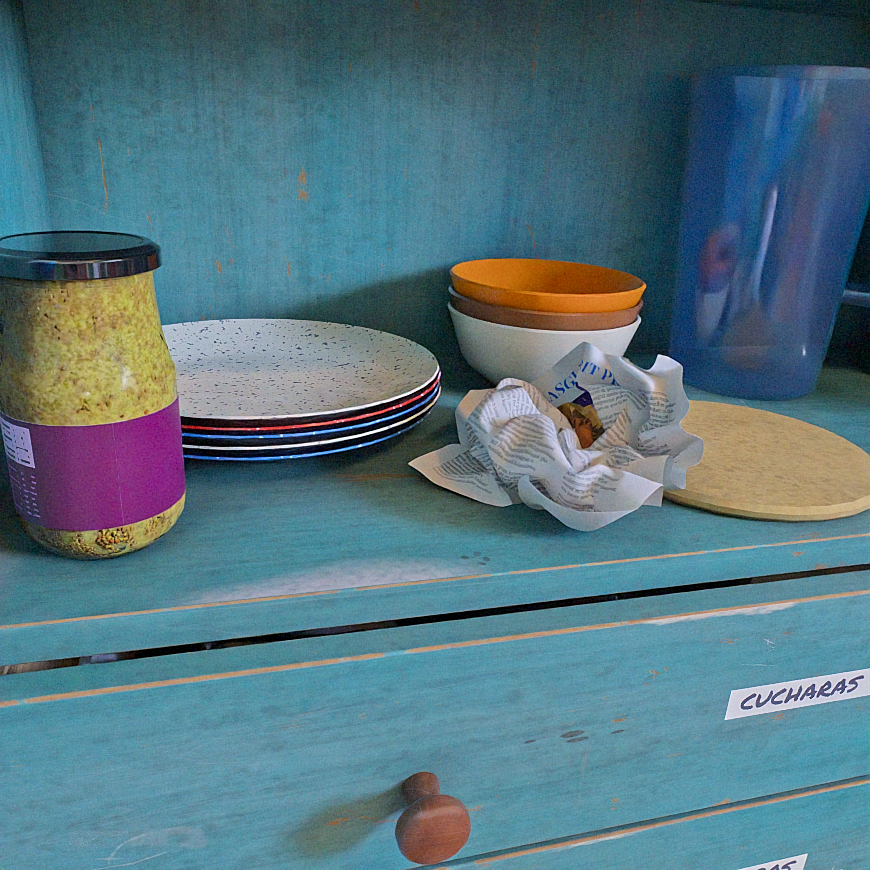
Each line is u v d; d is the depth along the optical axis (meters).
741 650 0.371
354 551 0.351
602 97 0.611
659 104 0.625
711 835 0.419
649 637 0.352
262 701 0.309
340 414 0.416
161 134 0.540
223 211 0.569
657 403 0.434
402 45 0.559
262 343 0.559
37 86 0.510
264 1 0.526
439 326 0.646
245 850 0.336
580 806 0.382
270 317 0.607
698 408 0.532
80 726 0.292
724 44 0.621
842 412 0.567
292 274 0.599
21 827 0.301
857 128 0.680
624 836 0.400
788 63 0.641
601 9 0.586
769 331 0.735
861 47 0.652
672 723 0.377
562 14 0.580
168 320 0.587
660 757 0.384
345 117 0.567
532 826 0.378
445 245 0.622
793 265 0.715
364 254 0.608
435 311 0.640
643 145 0.634
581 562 0.352
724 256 0.692
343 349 0.551
